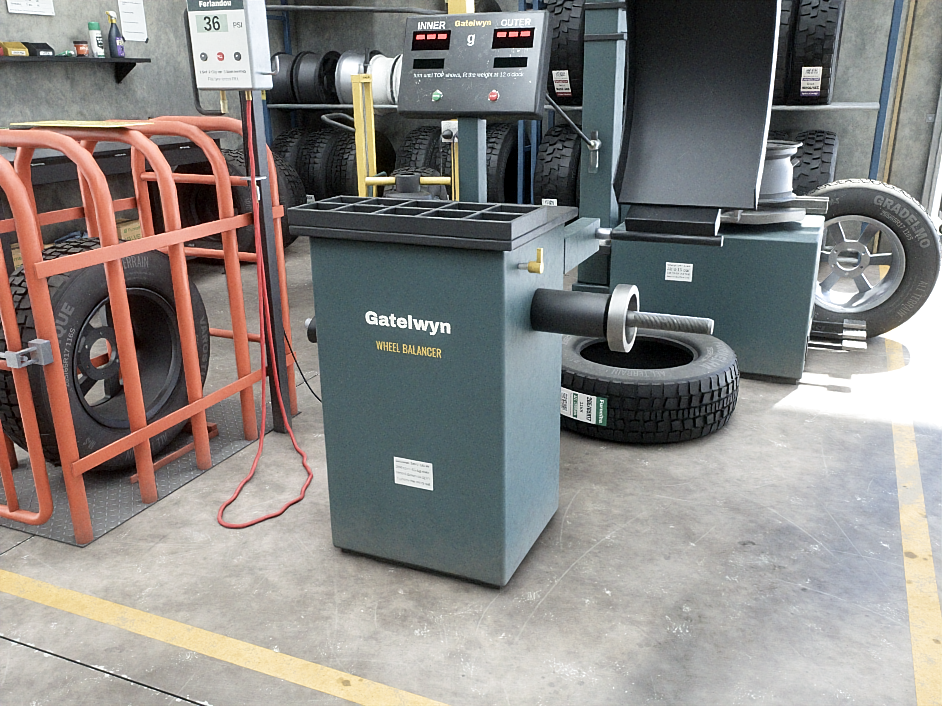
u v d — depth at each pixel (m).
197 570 2.263
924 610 2.061
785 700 1.775
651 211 2.458
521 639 1.969
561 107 5.668
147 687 1.848
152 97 5.673
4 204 4.776
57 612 2.100
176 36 5.809
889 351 3.902
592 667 1.875
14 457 2.846
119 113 5.437
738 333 3.520
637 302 2.053
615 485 2.686
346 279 2.034
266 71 2.626
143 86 5.592
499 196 5.868
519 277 1.955
